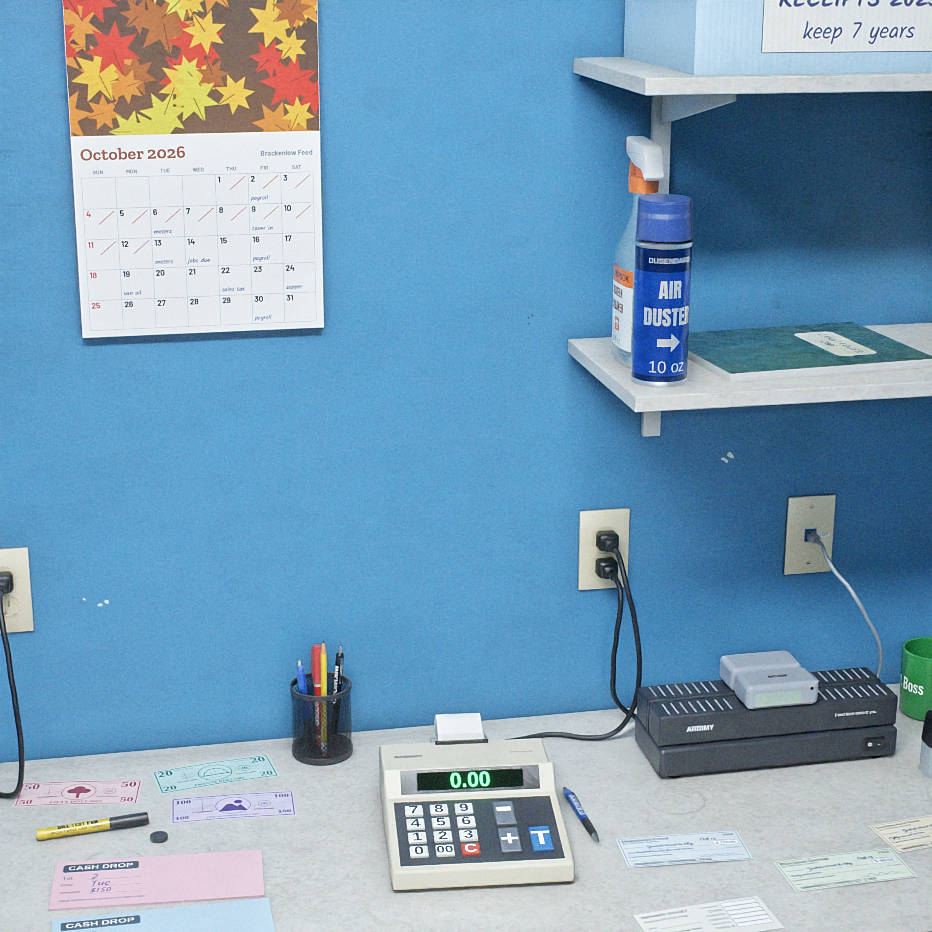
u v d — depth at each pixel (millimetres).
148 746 2386
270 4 2121
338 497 2338
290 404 2288
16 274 2169
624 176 2291
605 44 2236
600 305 2335
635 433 2399
